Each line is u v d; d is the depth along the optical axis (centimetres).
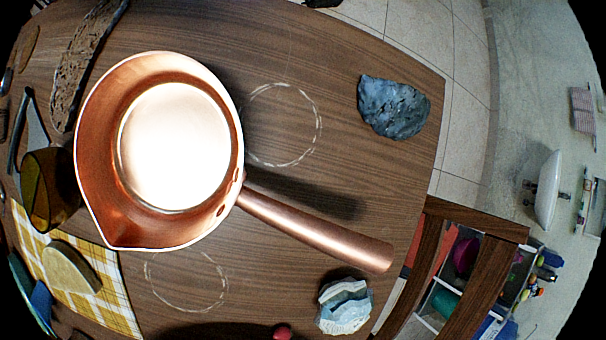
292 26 22.5
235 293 23.9
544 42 74.6
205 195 21.8
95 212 12.5
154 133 19.7
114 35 16.7
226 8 20.3
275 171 23.8
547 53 74.9
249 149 22.8
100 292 18.1
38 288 9.4
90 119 12.8
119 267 19.3
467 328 24.8
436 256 37.6
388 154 27.4
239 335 24.6
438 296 130.1
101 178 15.2
